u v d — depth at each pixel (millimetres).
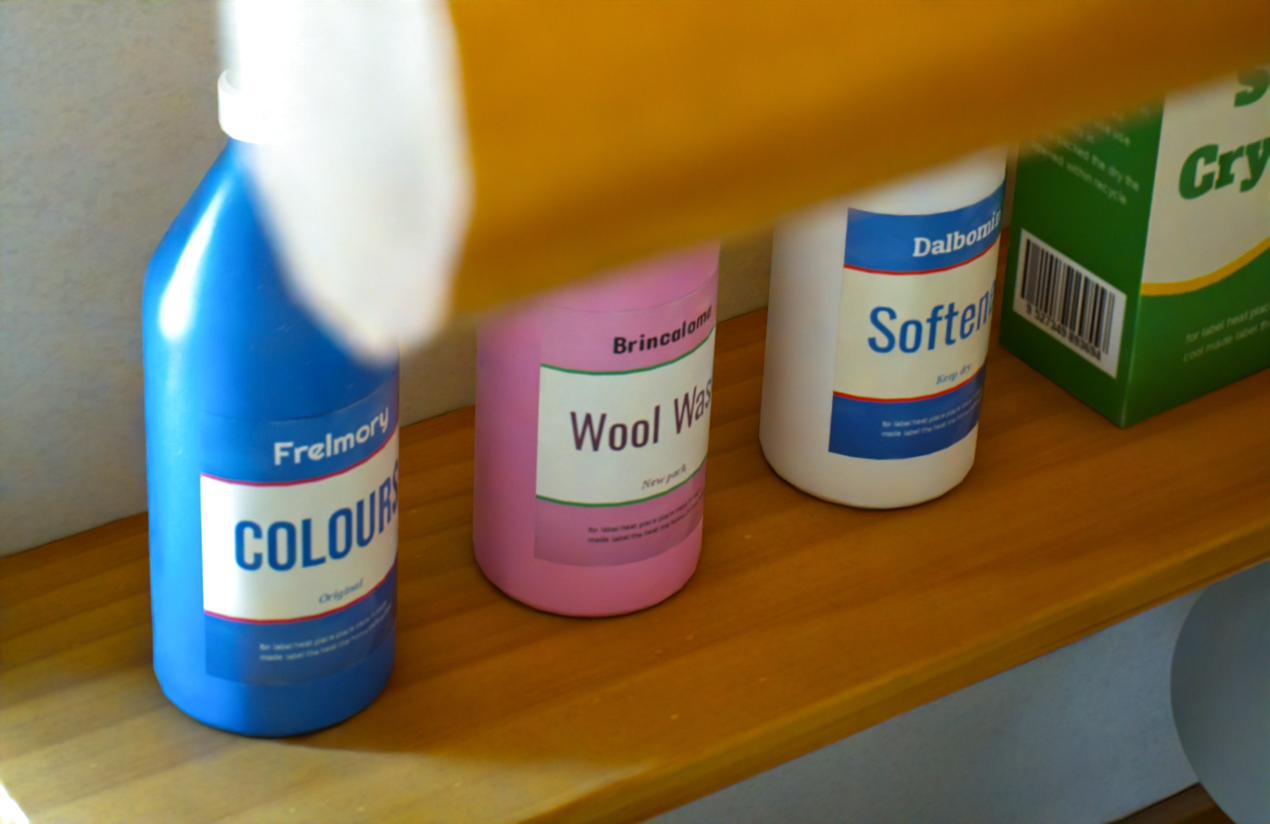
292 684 1116
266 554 1090
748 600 1208
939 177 192
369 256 172
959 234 1210
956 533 1250
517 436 1167
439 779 1113
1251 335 1343
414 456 1282
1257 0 191
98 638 1174
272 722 1122
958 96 180
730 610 1203
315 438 1074
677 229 174
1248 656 1435
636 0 165
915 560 1234
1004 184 1229
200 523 1091
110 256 1191
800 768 1533
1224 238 1306
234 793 1103
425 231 166
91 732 1128
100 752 1119
